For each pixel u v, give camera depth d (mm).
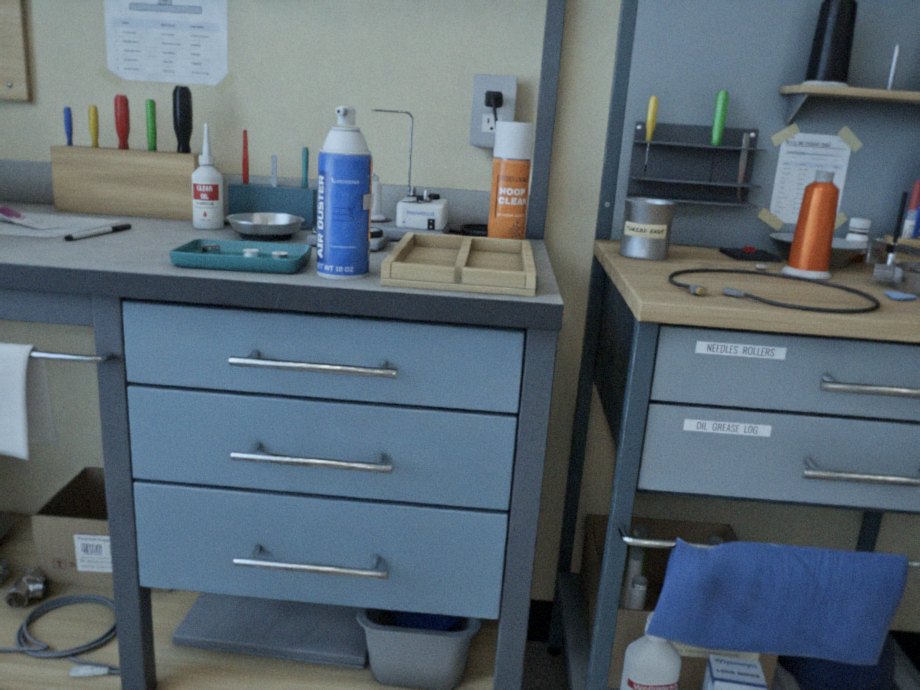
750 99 1279
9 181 1415
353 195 926
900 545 1537
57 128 1404
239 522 1038
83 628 1286
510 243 1158
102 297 963
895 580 931
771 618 950
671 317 897
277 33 1337
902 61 1249
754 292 988
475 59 1330
